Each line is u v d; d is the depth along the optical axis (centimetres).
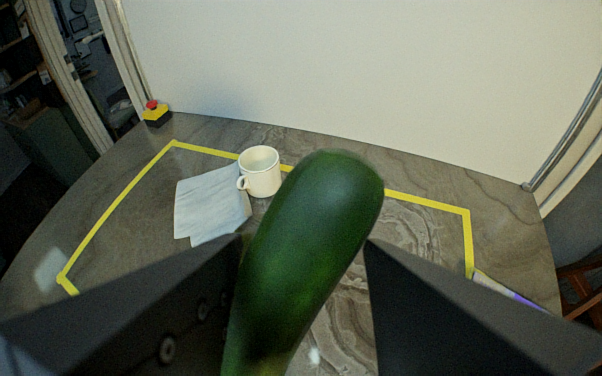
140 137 65.2
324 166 8.7
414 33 36.1
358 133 58.1
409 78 43.1
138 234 41.6
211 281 6.7
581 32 18.9
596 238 68.9
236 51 51.4
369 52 42.3
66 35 212.1
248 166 49.0
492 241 38.4
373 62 43.6
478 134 45.1
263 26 44.7
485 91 37.8
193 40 51.8
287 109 60.0
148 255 38.6
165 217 44.6
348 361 27.4
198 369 5.1
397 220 43.2
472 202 45.3
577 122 29.4
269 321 8.7
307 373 26.5
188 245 40.3
